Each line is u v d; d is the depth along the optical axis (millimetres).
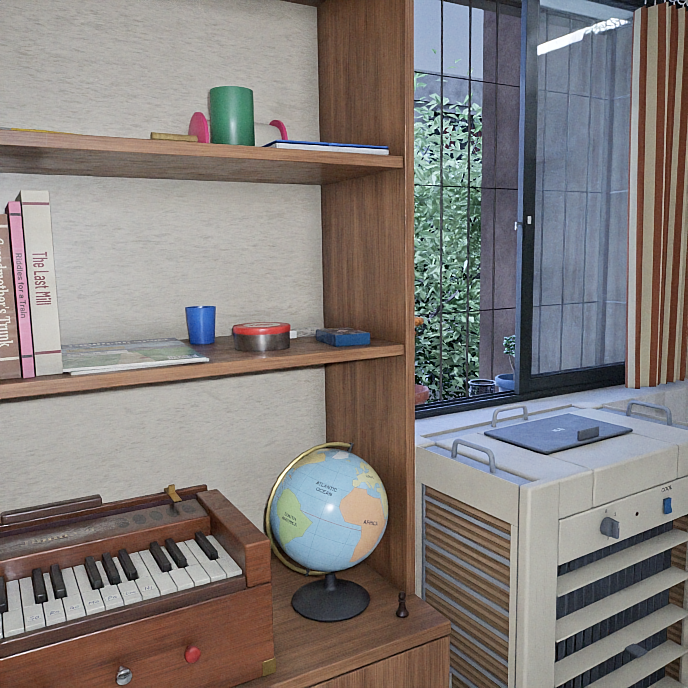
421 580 1278
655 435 1293
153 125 1112
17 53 1002
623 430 1304
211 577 868
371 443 1189
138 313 1135
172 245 1151
